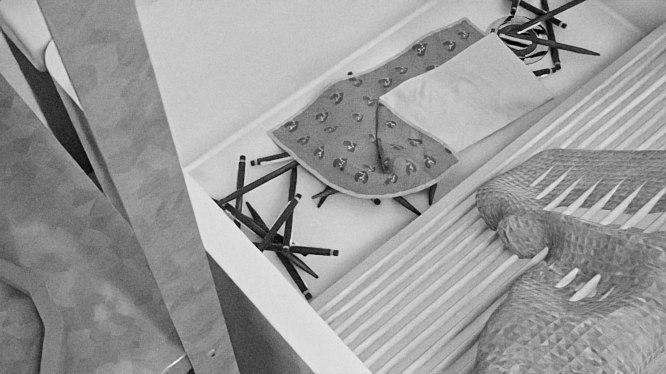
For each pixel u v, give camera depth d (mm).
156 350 572
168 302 487
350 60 1071
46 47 745
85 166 1028
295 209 960
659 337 592
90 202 632
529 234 742
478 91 1036
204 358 586
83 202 632
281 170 965
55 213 627
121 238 616
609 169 795
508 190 810
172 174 396
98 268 604
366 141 981
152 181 389
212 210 651
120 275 601
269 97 1008
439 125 1005
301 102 1038
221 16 840
